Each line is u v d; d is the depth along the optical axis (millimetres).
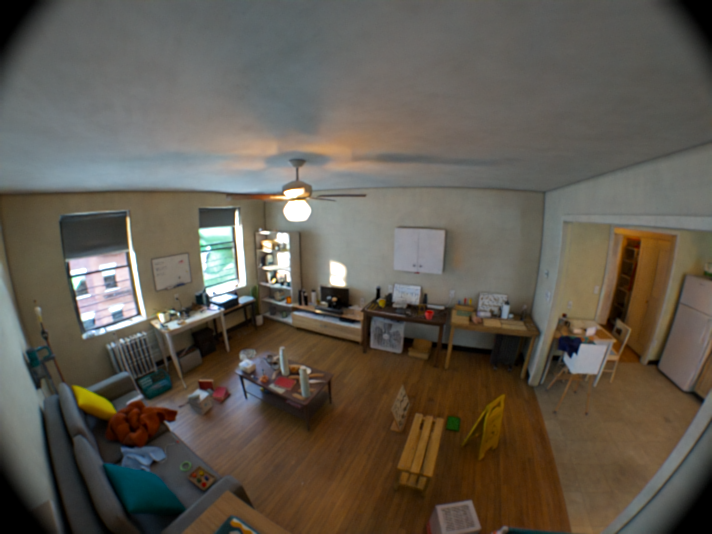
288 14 354
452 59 507
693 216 535
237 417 2153
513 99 661
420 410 2385
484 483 1398
